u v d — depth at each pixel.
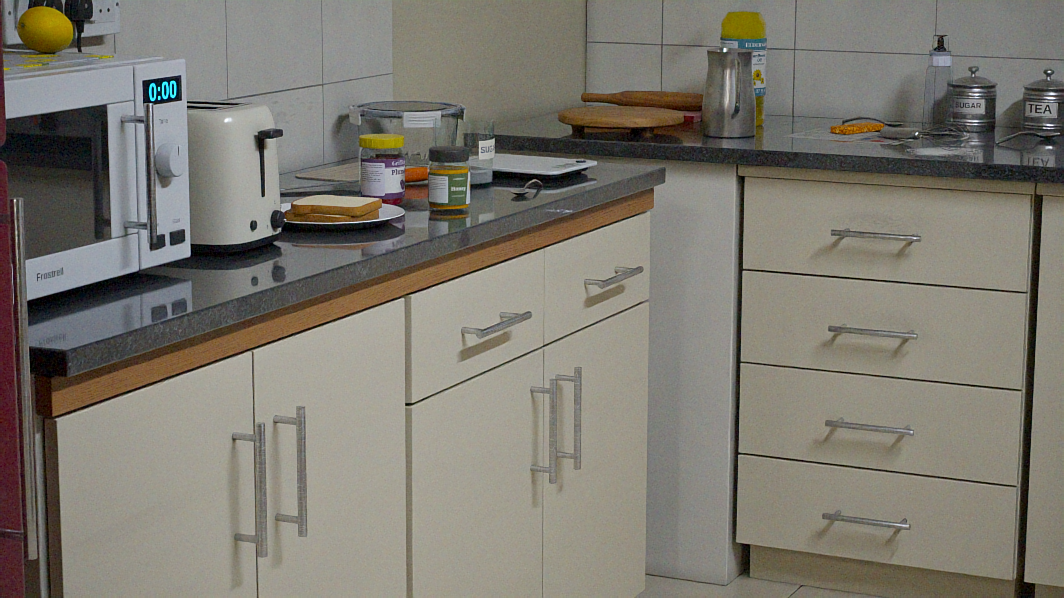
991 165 3.898
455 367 3.218
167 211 2.765
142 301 2.604
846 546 4.184
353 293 2.922
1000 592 4.131
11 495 2.091
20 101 2.485
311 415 2.854
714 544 4.288
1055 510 3.998
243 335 2.685
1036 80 4.345
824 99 4.625
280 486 2.798
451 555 3.259
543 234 3.453
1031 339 4.021
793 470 4.205
